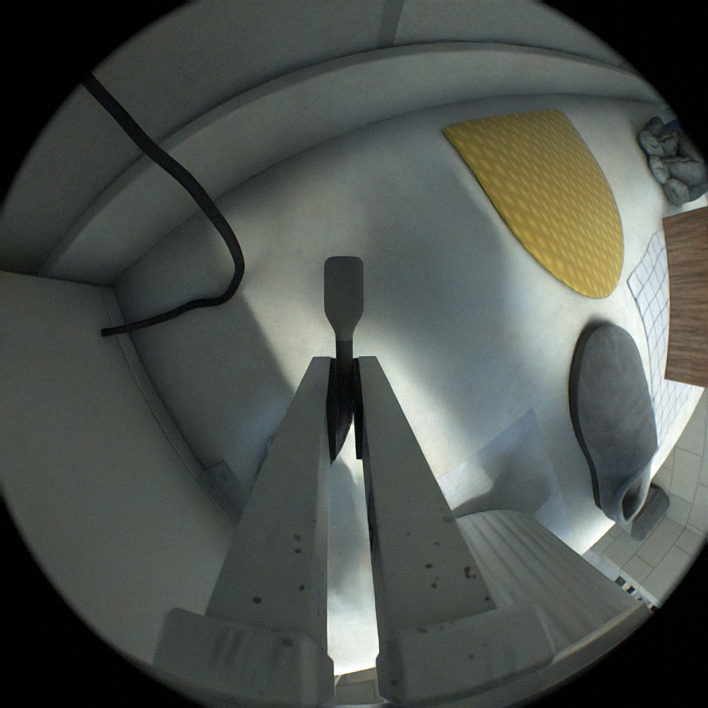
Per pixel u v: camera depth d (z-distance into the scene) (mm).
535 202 210
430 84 163
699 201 266
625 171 231
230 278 200
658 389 258
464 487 231
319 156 199
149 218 155
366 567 230
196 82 90
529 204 209
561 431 239
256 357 207
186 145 118
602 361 196
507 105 209
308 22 82
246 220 198
